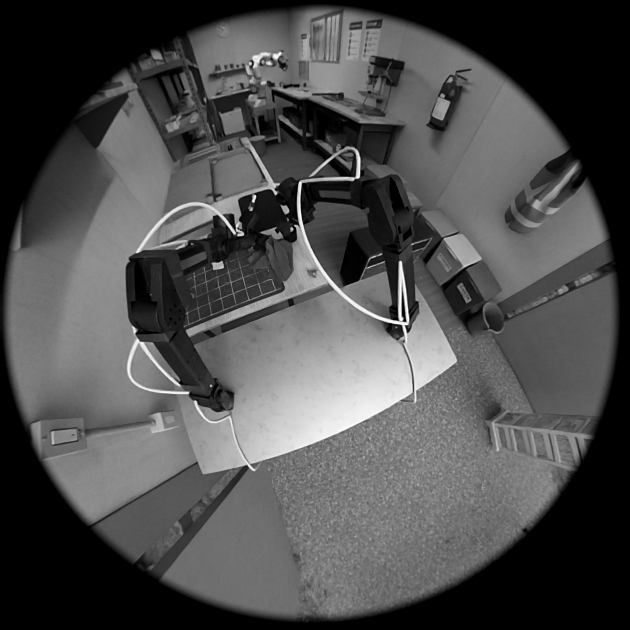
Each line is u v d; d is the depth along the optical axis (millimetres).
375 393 520
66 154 238
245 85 2248
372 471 1066
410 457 1089
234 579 293
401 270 347
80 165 292
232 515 480
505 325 1241
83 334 290
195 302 650
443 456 1067
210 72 1911
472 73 563
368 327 593
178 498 340
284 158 2413
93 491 164
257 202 846
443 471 1019
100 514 151
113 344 385
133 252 575
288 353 563
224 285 674
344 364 552
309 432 481
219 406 412
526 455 720
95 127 290
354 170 1831
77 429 177
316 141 2218
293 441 471
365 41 958
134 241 589
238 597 258
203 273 695
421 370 541
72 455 165
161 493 302
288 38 1738
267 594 365
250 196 867
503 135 663
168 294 236
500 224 1020
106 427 255
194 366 326
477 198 1112
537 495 781
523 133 551
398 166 1758
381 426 1189
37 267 189
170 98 1175
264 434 477
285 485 1033
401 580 660
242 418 491
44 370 174
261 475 917
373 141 1869
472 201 1171
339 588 663
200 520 351
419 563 711
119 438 285
